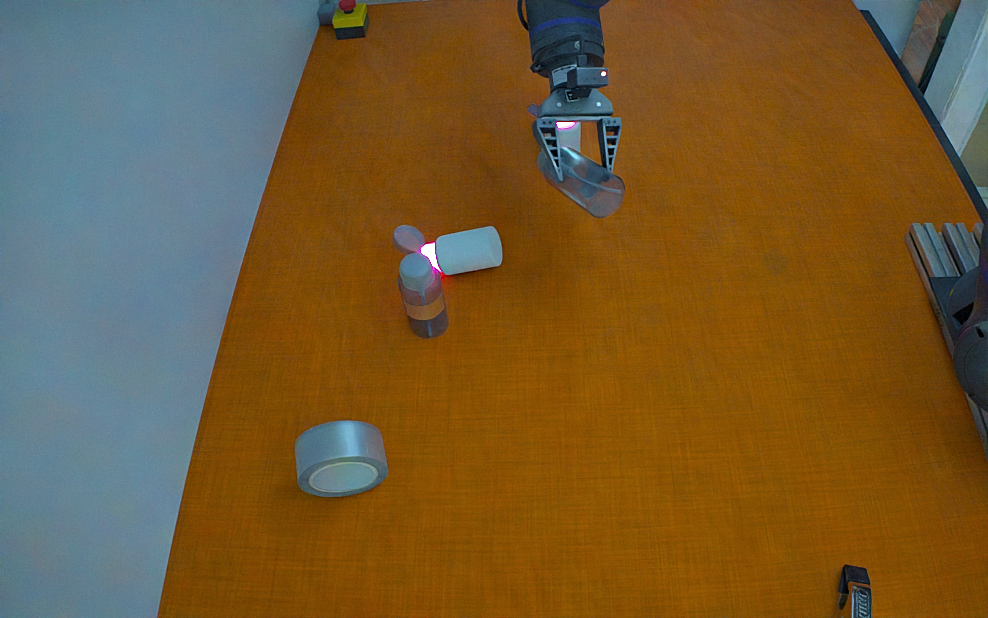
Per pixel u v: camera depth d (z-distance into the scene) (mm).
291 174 1288
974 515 828
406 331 1062
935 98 1932
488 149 1293
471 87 1410
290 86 1408
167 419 894
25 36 601
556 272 1112
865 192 1183
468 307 1082
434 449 945
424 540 871
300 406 995
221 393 1014
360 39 1548
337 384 1014
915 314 1024
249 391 1014
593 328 1046
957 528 821
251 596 834
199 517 899
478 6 1602
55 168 665
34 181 631
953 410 922
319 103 1413
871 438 909
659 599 808
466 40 1516
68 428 678
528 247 1146
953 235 1063
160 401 878
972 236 1091
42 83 635
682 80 1391
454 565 849
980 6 1628
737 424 939
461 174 1257
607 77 856
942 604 766
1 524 560
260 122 1248
